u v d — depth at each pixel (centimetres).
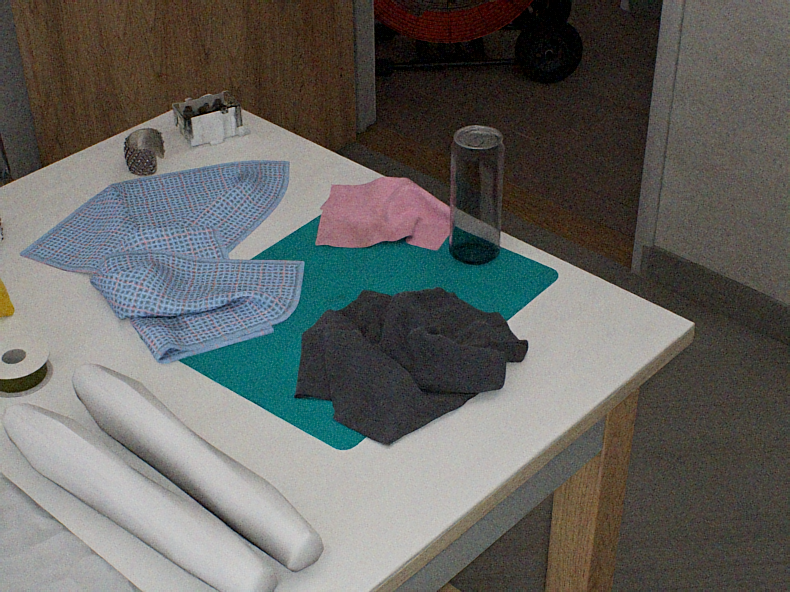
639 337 152.4
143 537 123.5
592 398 143.5
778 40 263.7
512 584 238.9
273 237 170.4
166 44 305.7
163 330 151.5
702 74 280.5
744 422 274.6
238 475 126.2
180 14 305.2
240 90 330.3
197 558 118.7
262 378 146.5
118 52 296.0
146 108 309.2
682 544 246.5
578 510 168.6
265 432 139.5
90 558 124.6
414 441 138.1
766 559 243.1
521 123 382.7
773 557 243.5
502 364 141.9
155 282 156.0
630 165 362.3
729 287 300.1
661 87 288.0
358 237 169.5
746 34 268.3
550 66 399.6
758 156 279.9
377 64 404.4
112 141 191.9
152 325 152.2
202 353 150.3
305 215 174.7
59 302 159.1
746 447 268.3
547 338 152.4
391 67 404.8
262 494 124.1
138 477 126.2
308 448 137.4
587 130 378.9
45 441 130.8
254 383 145.8
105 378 138.3
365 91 374.5
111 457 127.9
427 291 156.2
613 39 429.6
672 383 285.3
